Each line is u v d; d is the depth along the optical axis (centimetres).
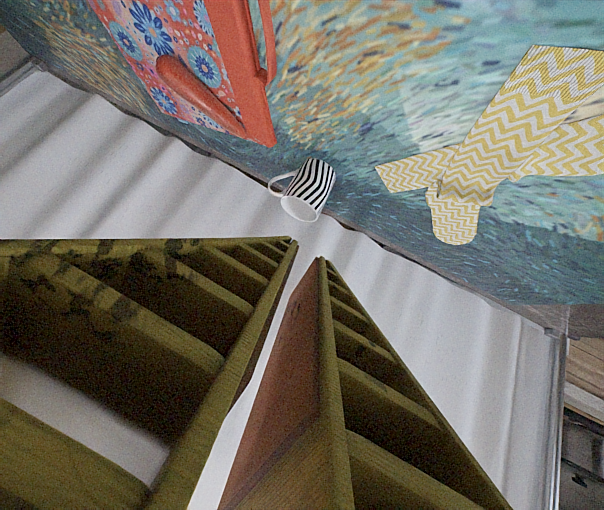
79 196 51.0
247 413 43.5
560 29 17.1
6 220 47.8
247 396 43.9
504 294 51.8
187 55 32.8
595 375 77.9
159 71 33.1
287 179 51.4
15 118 54.8
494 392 52.5
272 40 26.4
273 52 27.5
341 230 58.8
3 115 54.1
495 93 22.0
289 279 52.3
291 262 5.2
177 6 27.3
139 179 53.9
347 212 51.9
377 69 24.7
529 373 55.4
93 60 46.0
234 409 43.3
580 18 16.3
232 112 38.8
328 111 31.8
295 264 53.6
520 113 22.2
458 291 58.6
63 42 45.4
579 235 30.8
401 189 38.0
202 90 35.1
